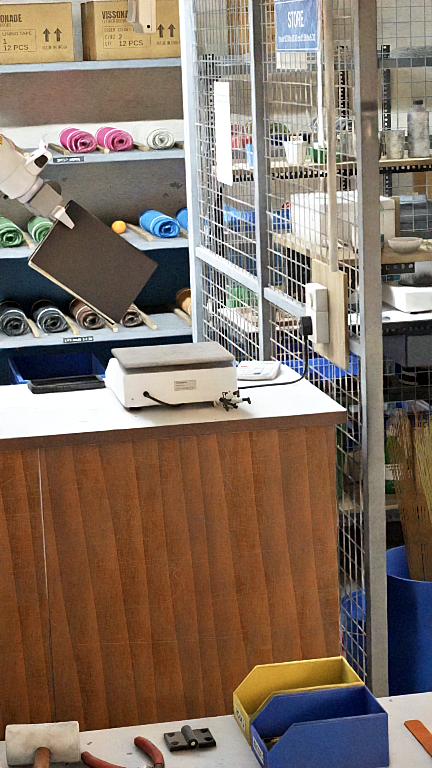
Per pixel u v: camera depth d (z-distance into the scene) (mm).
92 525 3606
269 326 4600
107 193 7720
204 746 2308
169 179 7764
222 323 5522
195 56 5340
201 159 5491
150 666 3694
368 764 2221
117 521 3615
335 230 3732
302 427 3657
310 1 3887
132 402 3694
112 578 3638
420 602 3796
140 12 2226
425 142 5481
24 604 3610
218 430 3589
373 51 3487
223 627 3710
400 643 3840
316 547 3717
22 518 3572
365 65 3489
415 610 3806
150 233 7398
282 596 3724
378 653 3752
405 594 3812
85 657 3660
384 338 5494
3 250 6977
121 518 3615
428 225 5805
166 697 3715
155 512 3628
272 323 4601
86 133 7069
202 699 3733
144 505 3620
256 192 4541
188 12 5390
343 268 3796
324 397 3776
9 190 3613
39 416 3693
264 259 4561
